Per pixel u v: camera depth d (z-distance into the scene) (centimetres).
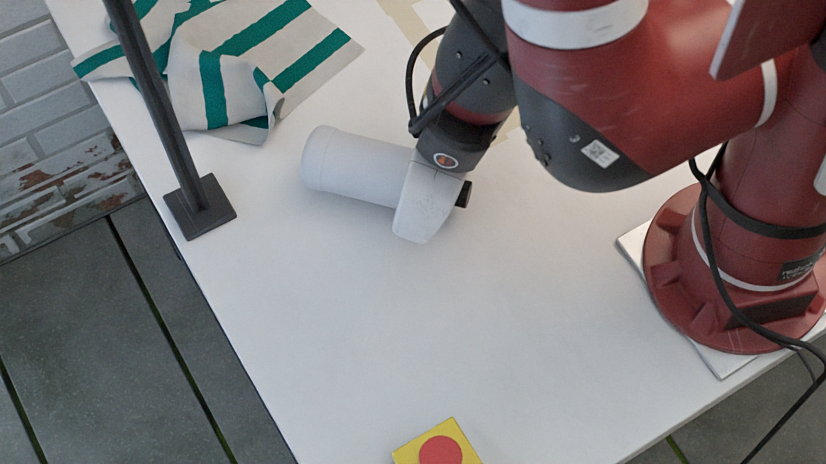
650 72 81.0
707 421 188.1
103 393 181.8
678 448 185.9
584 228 120.3
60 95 165.8
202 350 186.7
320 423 108.1
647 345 114.6
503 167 123.0
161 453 178.1
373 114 124.8
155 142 120.9
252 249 116.0
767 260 103.1
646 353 114.2
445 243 118.1
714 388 113.0
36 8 149.3
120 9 86.6
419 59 128.7
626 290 117.3
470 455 102.3
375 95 126.0
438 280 116.1
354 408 109.0
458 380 111.2
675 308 114.7
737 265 105.4
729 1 85.7
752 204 99.1
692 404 112.0
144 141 120.9
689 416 111.6
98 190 190.9
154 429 179.8
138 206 198.0
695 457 185.0
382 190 114.4
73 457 176.5
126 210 197.5
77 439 177.9
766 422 188.8
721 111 85.5
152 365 184.7
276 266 115.3
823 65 82.1
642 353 114.1
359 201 119.6
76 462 176.2
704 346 114.1
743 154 98.0
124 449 177.9
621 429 110.2
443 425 103.4
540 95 80.4
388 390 110.2
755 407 189.9
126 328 187.3
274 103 116.9
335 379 110.2
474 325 114.1
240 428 181.1
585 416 110.6
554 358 113.1
